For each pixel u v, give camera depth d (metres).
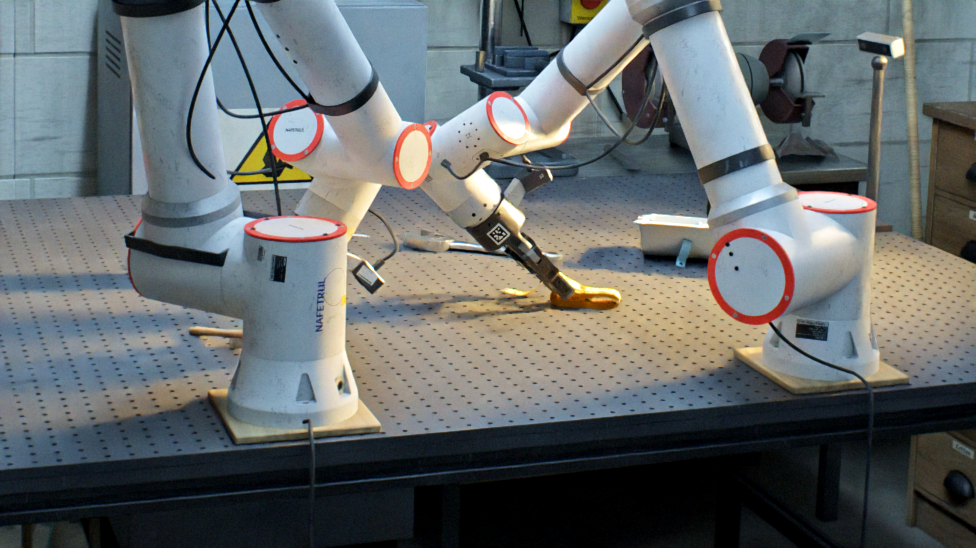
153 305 2.514
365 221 3.067
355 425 2.031
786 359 2.271
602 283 2.720
